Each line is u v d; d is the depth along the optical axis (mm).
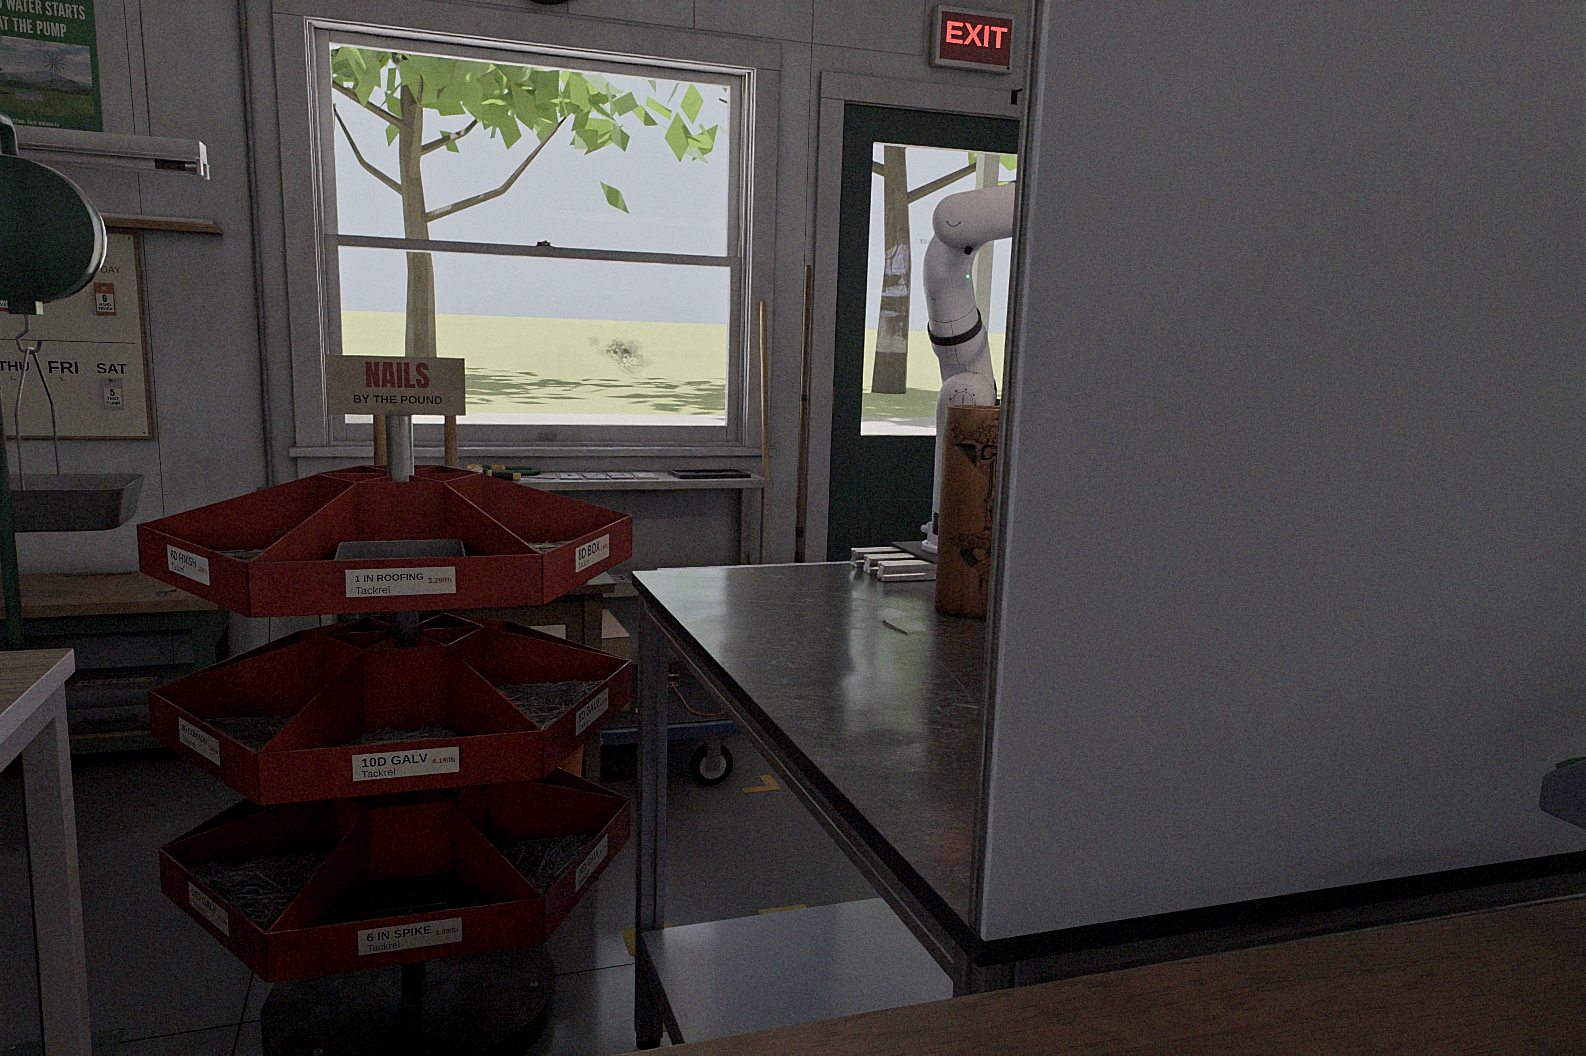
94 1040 2046
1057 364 726
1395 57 766
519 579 1720
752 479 3762
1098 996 643
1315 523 817
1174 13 708
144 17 3256
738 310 3971
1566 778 729
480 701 1883
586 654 2133
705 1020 1762
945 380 2080
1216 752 826
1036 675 763
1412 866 911
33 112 3215
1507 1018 640
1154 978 664
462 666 1908
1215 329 760
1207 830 836
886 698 1308
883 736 1184
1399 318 808
